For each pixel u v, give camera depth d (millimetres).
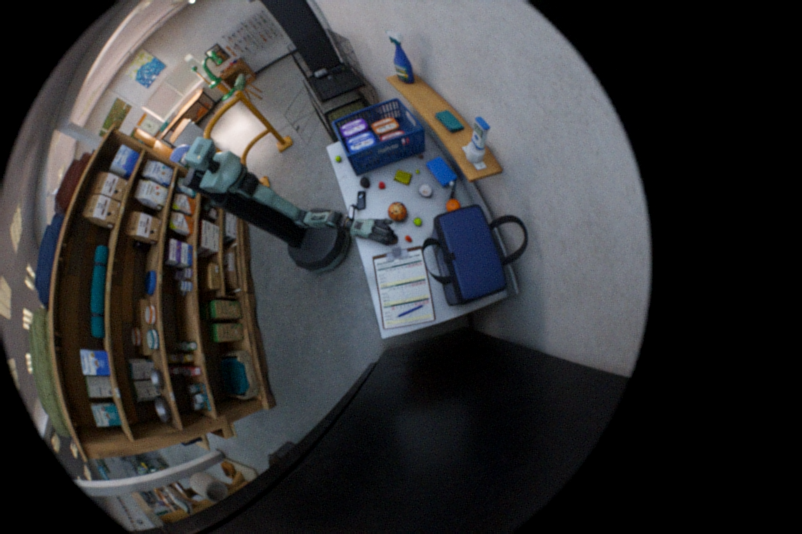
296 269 2086
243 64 3419
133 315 1208
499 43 129
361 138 891
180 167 1702
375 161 926
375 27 590
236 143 3214
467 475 126
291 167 2437
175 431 870
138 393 884
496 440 162
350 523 107
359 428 416
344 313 1792
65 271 647
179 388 1347
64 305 587
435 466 184
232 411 1426
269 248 2291
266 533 85
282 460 308
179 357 1386
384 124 933
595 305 136
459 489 106
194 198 1903
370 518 111
